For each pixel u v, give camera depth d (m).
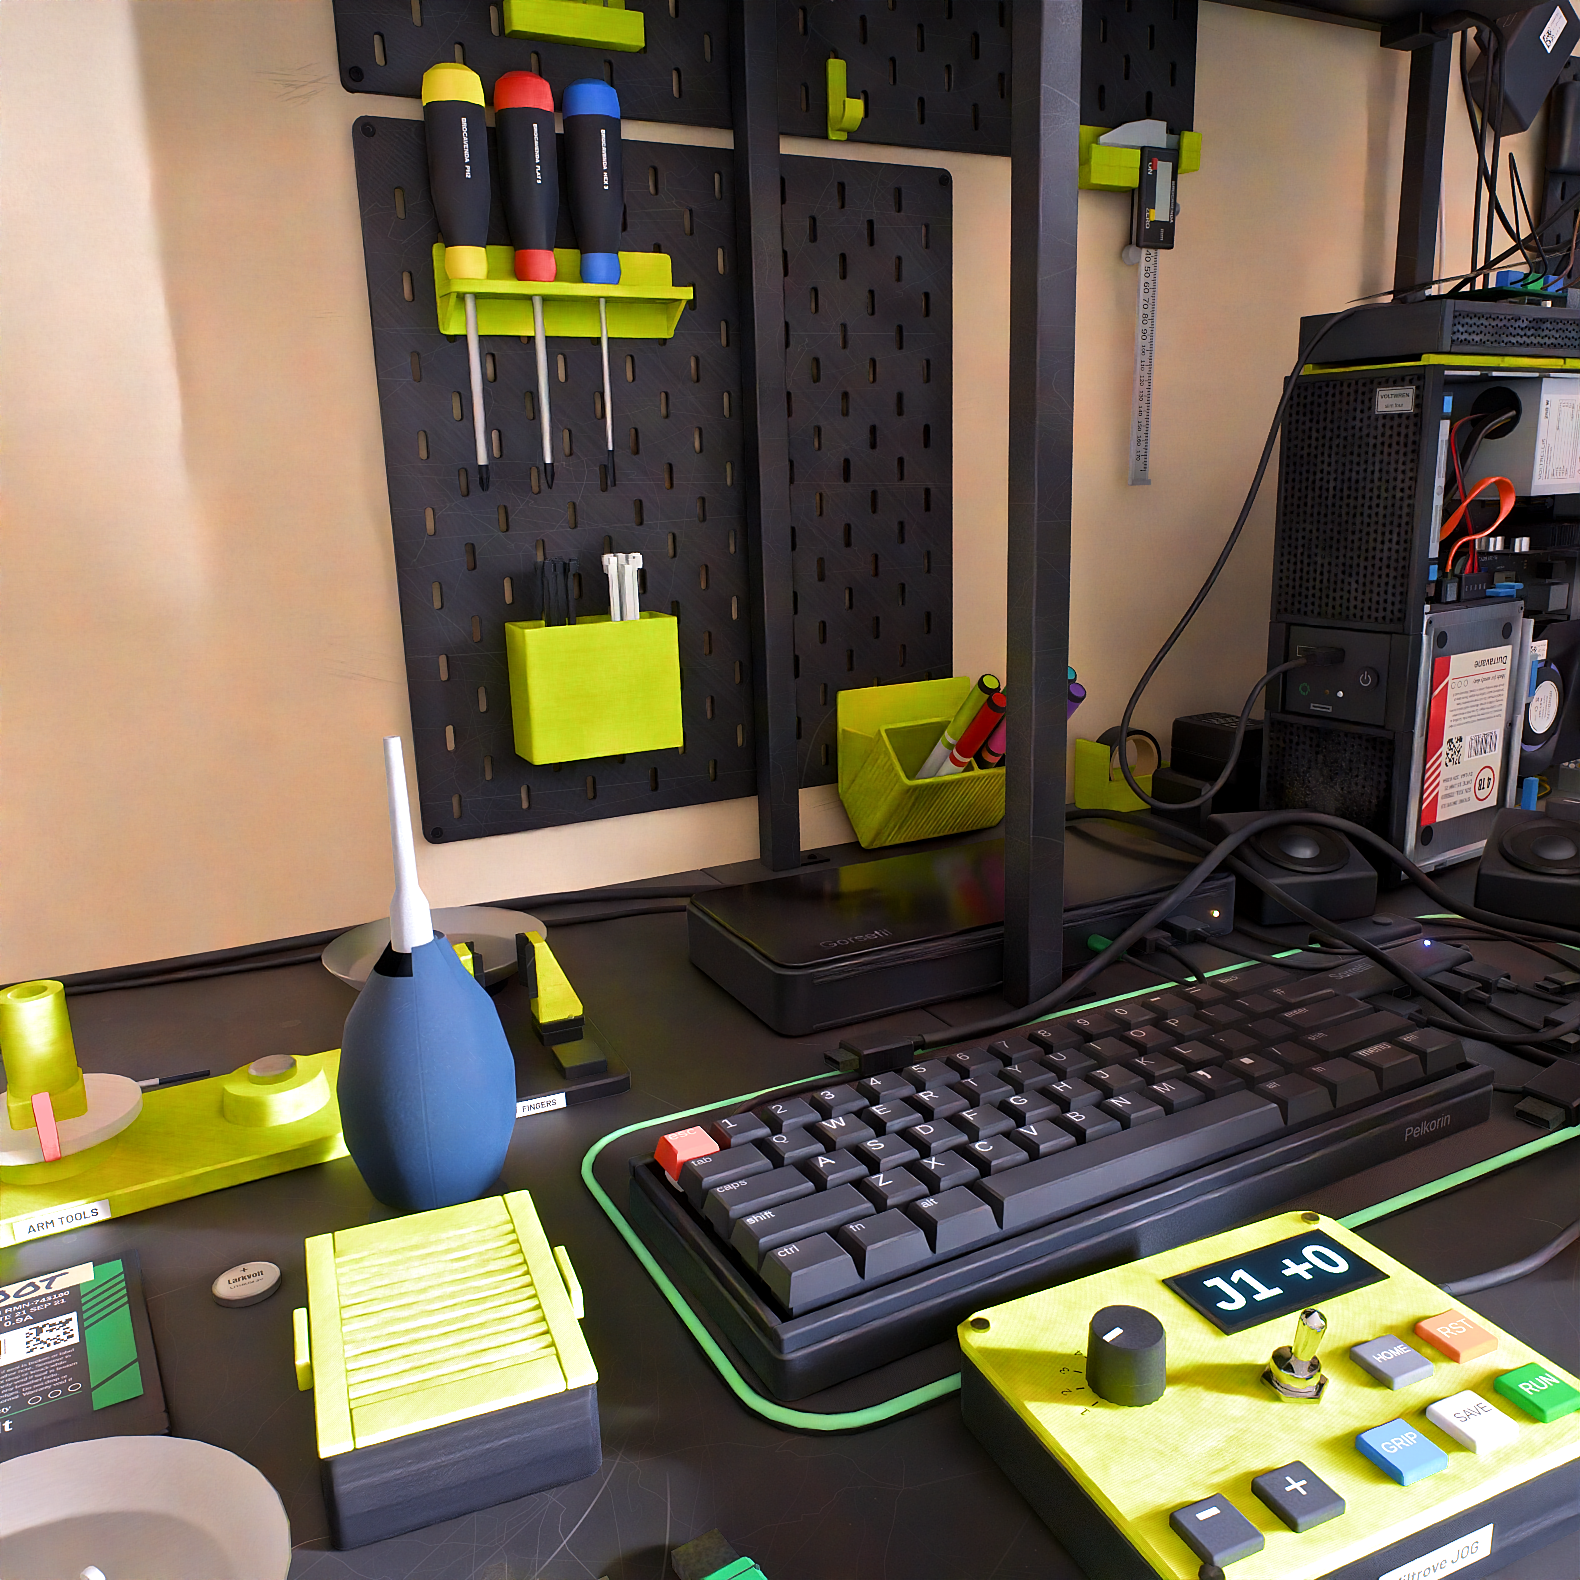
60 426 0.637
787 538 0.787
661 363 0.757
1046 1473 0.307
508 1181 0.476
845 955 0.588
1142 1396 0.310
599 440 0.749
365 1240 0.388
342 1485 0.309
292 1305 0.408
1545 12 1.009
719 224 0.756
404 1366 0.333
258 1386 0.372
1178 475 0.970
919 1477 0.332
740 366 0.780
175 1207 0.465
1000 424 0.888
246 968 0.685
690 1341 0.386
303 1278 0.422
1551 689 0.850
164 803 0.692
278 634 0.702
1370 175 0.999
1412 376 0.690
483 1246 0.384
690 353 0.764
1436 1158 0.466
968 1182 0.404
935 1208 0.384
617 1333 0.391
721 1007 0.624
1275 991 0.532
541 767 0.772
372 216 0.671
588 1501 0.327
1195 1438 0.301
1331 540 0.746
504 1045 0.444
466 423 0.713
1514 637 0.783
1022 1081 0.462
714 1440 0.346
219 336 0.661
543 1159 0.491
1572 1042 0.533
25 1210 0.447
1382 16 0.913
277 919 0.731
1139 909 0.659
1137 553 0.966
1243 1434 0.302
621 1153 0.485
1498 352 0.713
